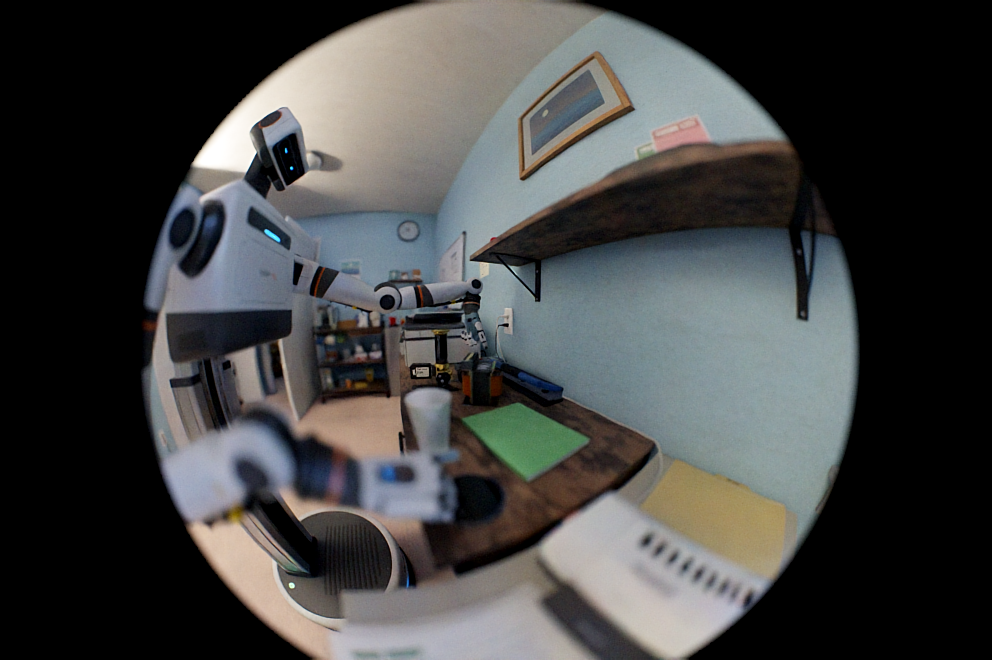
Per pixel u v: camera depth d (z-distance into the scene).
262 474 0.063
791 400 0.099
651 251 0.342
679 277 0.298
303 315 1.715
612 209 0.270
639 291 0.388
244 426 0.064
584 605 0.081
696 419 0.280
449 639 0.057
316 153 0.721
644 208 0.237
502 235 0.486
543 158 0.541
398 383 2.225
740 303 0.193
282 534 0.224
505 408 0.520
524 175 0.660
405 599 0.096
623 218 0.292
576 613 0.074
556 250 0.555
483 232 1.103
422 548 0.624
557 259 0.613
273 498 0.267
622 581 0.081
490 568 0.153
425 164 1.358
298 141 0.130
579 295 0.554
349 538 0.412
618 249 0.417
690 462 0.277
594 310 0.513
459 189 1.510
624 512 0.154
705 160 0.083
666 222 0.257
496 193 0.922
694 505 0.173
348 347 2.309
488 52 0.286
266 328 0.224
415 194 1.883
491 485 0.266
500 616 0.089
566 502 0.234
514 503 0.239
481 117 0.845
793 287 0.087
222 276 0.094
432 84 0.488
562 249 0.540
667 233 0.298
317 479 0.100
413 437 0.387
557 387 0.561
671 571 0.068
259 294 0.191
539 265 0.688
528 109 0.525
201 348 0.080
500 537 0.184
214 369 0.160
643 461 0.347
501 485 0.275
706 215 0.180
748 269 0.165
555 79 0.350
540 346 0.738
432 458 0.207
